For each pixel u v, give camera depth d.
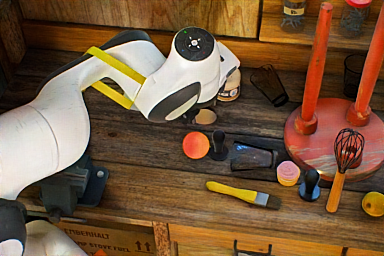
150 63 0.967
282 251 1.543
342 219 1.440
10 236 0.729
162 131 1.662
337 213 1.452
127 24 1.796
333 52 1.728
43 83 0.870
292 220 1.443
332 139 1.575
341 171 1.346
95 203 1.483
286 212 1.460
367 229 1.418
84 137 0.826
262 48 1.764
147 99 0.956
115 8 1.756
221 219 1.452
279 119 1.678
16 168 0.750
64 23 1.976
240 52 1.792
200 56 0.930
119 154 1.609
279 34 1.599
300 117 1.580
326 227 1.426
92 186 1.519
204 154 1.557
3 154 0.738
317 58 1.392
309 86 1.468
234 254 2.112
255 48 1.769
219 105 1.725
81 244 2.029
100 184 1.522
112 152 1.615
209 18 1.722
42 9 1.811
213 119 1.271
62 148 0.795
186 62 0.930
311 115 1.552
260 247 1.548
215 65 0.971
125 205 1.491
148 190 1.521
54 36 1.881
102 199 1.507
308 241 1.438
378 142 1.562
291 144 1.568
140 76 0.953
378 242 1.392
